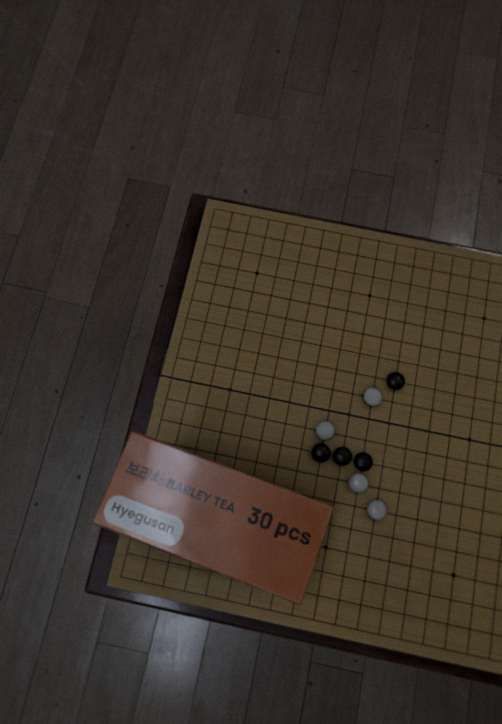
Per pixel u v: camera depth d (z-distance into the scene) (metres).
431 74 1.028
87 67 1.023
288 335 0.630
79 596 0.805
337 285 0.645
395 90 1.019
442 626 0.559
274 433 0.603
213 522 0.378
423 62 1.034
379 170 0.979
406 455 0.599
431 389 0.617
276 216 0.666
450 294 0.644
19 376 0.882
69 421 0.866
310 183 0.971
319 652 0.791
